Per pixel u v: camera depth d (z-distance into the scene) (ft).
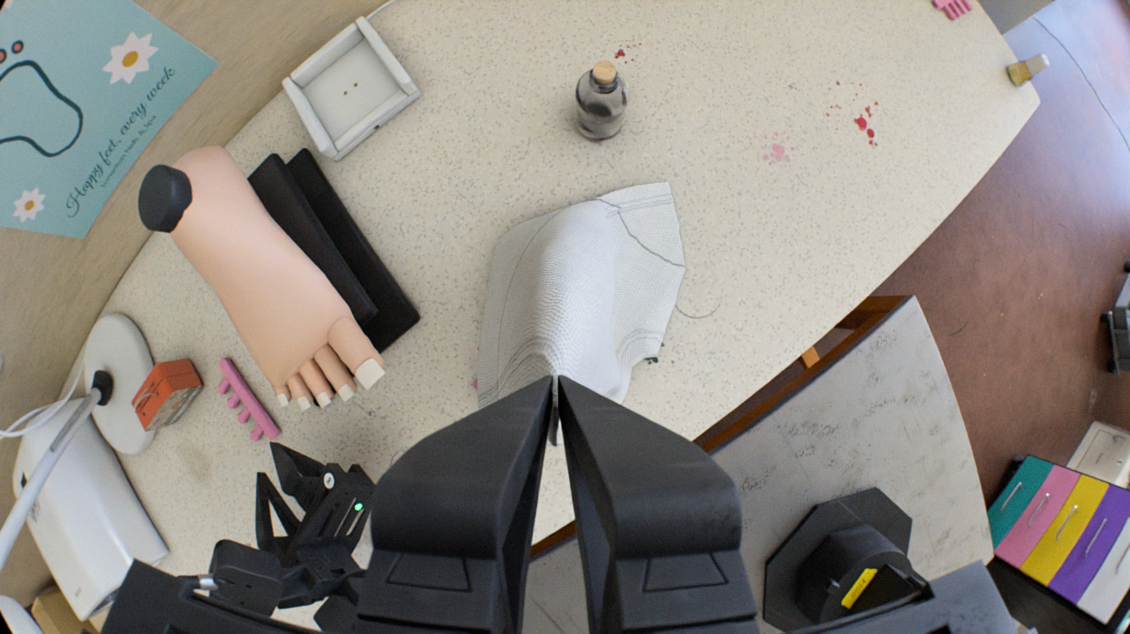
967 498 1.570
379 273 1.320
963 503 1.571
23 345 0.996
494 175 1.347
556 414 0.433
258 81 1.252
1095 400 3.455
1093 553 1.612
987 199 3.511
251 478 1.383
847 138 1.315
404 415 1.362
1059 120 3.433
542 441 0.407
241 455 1.383
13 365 0.973
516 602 0.304
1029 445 3.513
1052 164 3.457
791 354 1.329
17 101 0.455
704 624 0.189
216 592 0.711
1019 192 3.490
